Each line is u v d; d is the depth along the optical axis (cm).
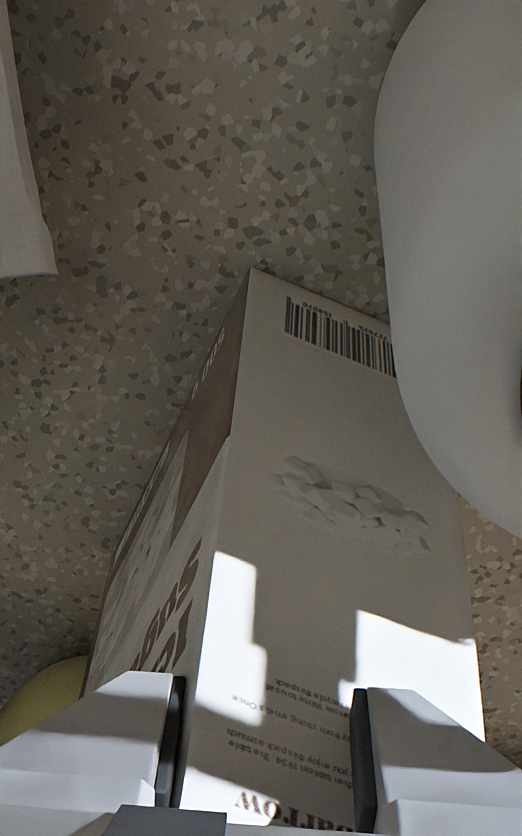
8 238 21.2
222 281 24.8
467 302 13.7
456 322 14.0
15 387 28.2
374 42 19.9
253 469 19.4
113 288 25.5
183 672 16.9
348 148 21.8
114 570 30.1
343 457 20.6
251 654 16.5
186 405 26.9
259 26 20.2
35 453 29.7
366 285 24.1
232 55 20.7
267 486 19.2
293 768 15.4
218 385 23.0
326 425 21.1
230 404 20.7
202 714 15.5
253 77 21.0
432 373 14.8
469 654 18.1
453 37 15.6
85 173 23.4
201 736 15.2
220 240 24.0
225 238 23.9
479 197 12.9
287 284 24.2
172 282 25.1
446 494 20.9
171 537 22.5
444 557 19.6
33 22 20.9
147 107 21.9
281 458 19.9
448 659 17.9
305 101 21.2
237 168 22.6
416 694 15.7
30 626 35.0
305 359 22.4
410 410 15.9
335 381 22.2
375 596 18.3
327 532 19.0
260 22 20.1
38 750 14.4
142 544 26.5
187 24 20.4
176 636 18.4
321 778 15.4
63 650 35.5
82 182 23.5
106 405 28.1
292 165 22.3
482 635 31.6
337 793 15.4
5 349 27.3
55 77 21.8
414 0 19.1
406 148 15.9
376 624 17.9
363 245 23.4
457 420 15.1
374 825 14.0
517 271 13.1
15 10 20.8
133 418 28.2
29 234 21.0
